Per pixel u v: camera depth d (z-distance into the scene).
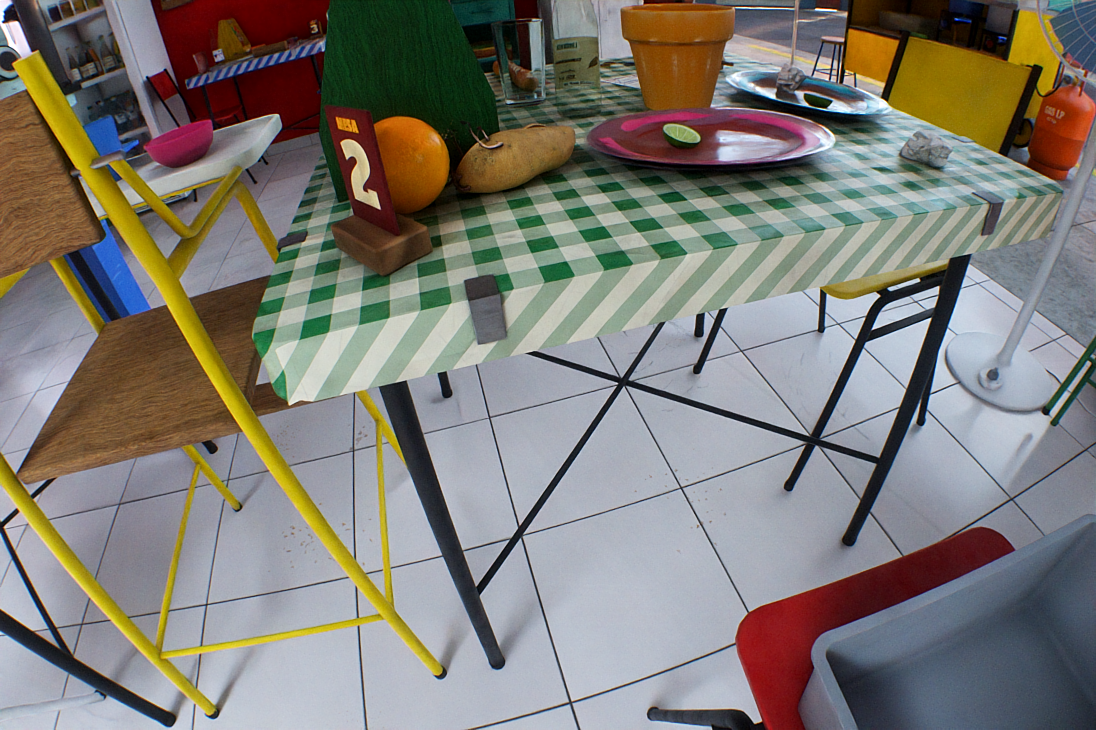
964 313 1.453
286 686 0.782
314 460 1.203
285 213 2.459
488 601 0.913
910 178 0.451
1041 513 0.899
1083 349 1.272
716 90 0.731
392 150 0.385
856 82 4.069
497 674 0.805
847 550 0.920
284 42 2.433
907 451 1.082
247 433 0.488
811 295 1.576
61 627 0.832
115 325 0.662
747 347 1.407
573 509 1.060
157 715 0.679
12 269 0.316
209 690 0.764
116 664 0.783
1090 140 0.826
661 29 0.545
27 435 1.311
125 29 2.211
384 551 0.778
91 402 0.525
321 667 0.813
